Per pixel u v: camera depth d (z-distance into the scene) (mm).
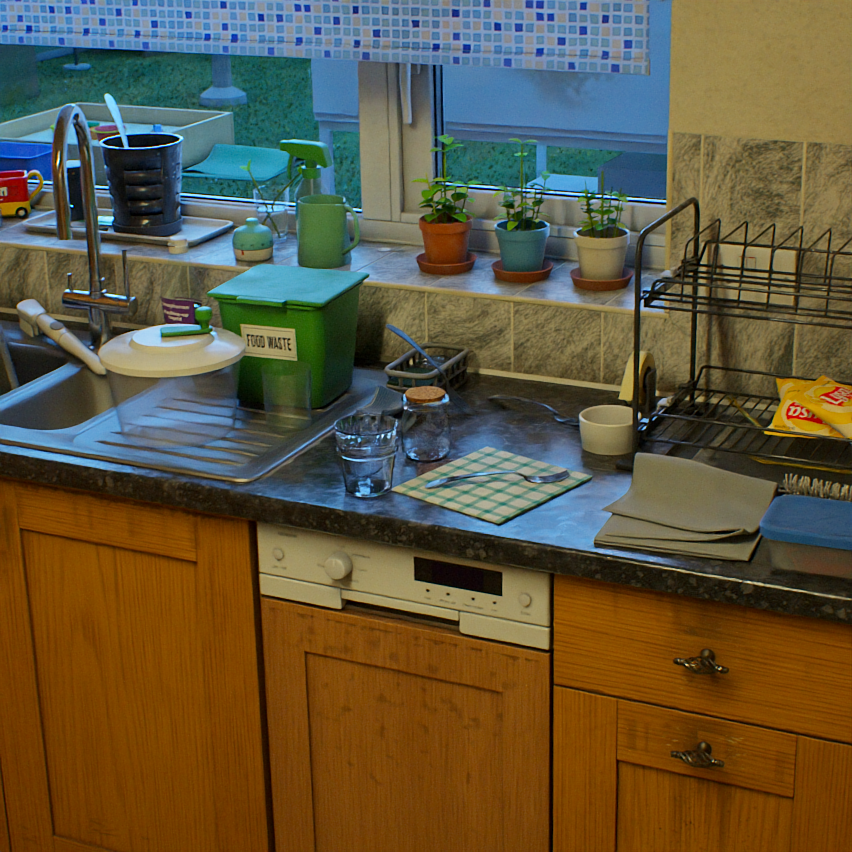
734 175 2635
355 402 2810
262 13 2949
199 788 2704
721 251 2671
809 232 2612
